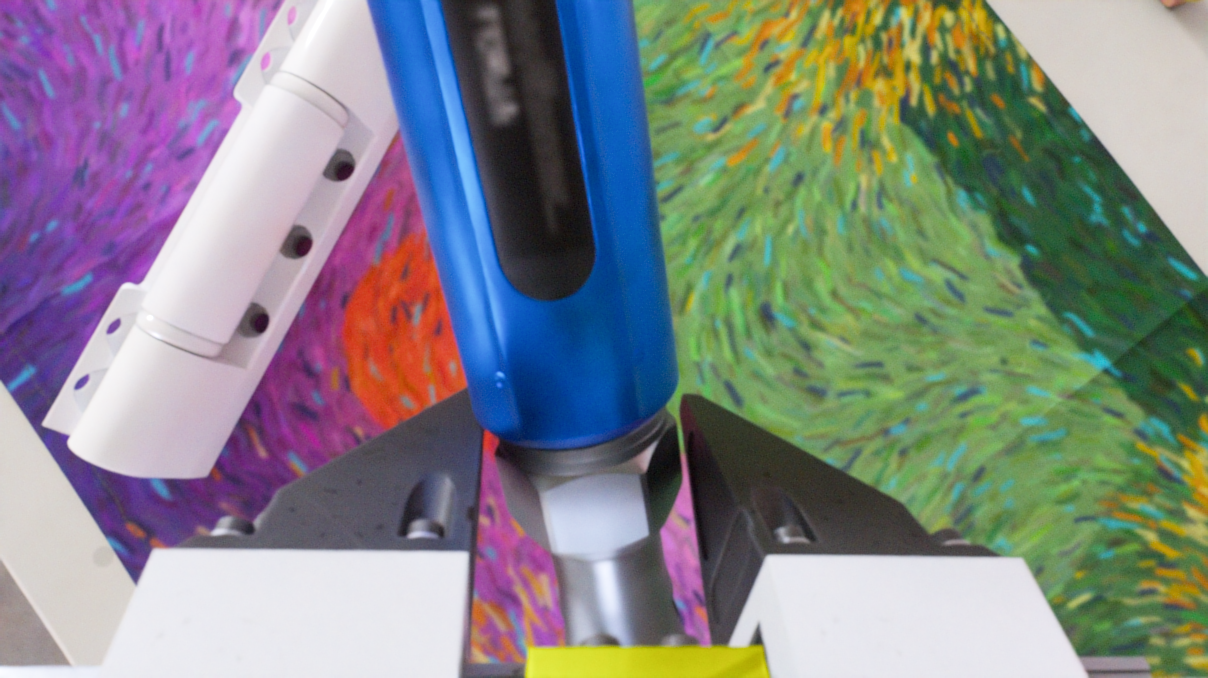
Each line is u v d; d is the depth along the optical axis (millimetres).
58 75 237
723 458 148
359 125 226
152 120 237
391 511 121
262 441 229
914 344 236
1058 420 236
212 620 98
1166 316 239
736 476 142
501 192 118
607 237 124
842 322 237
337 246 235
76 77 237
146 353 197
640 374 139
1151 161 244
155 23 239
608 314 129
